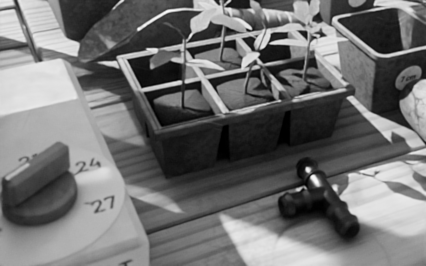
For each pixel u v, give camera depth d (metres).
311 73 0.531
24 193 0.303
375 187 0.482
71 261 0.290
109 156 0.355
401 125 0.550
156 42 0.580
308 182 0.469
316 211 0.459
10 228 0.304
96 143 0.358
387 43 0.609
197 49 0.557
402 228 0.448
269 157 0.507
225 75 0.517
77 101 0.392
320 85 0.517
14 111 0.382
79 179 0.333
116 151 0.507
